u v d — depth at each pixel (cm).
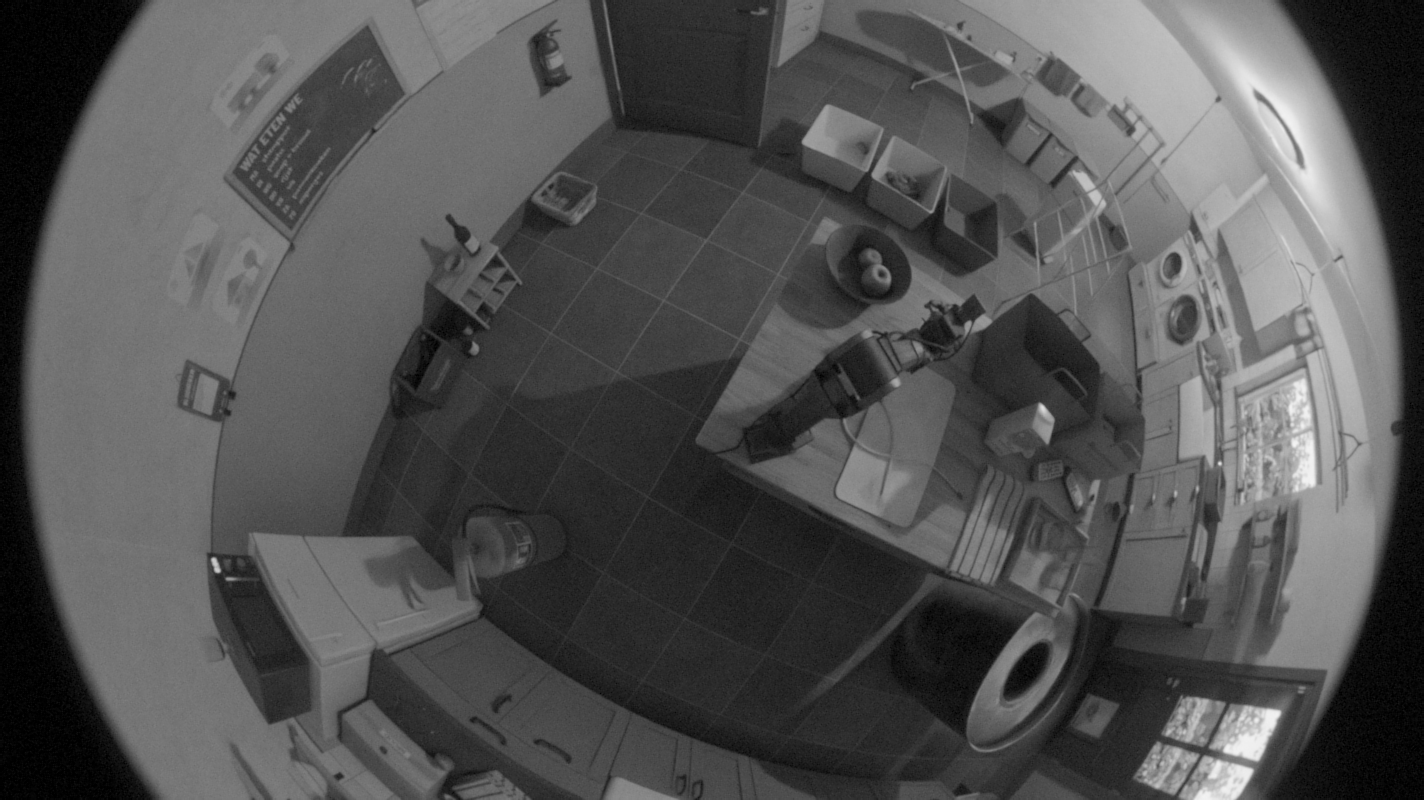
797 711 144.7
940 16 173.4
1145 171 134.2
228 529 52.5
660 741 120.4
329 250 91.4
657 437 177.3
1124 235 212.2
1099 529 161.4
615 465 174.1
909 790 106.2
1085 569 155.1
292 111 35.8
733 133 213.9
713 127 214.2
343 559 92.4
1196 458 90.8
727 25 134.1
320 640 48.7
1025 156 229.5
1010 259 207.2
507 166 167.0
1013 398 86.3
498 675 109.7
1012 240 211.8
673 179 212.7
